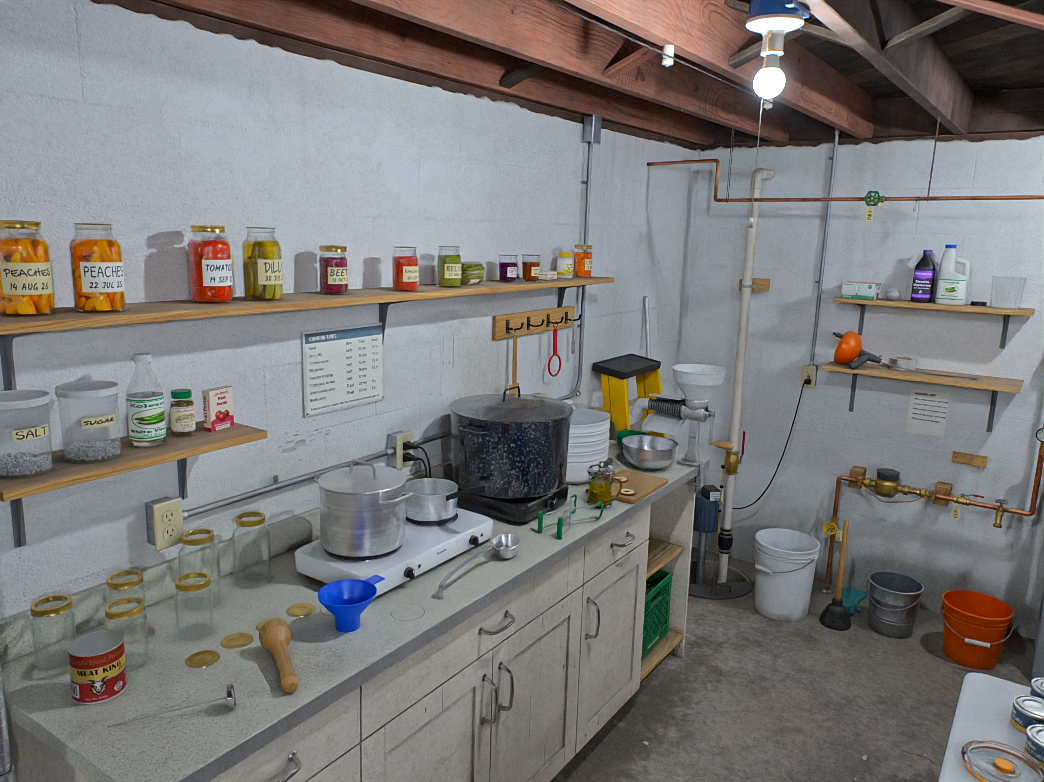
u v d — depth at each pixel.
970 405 3.683
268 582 2.017
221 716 1.478
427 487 2.362
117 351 1.755
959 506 3.773
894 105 3.782
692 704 3.079
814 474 4.136
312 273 2.171
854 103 3.474
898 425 3.869
